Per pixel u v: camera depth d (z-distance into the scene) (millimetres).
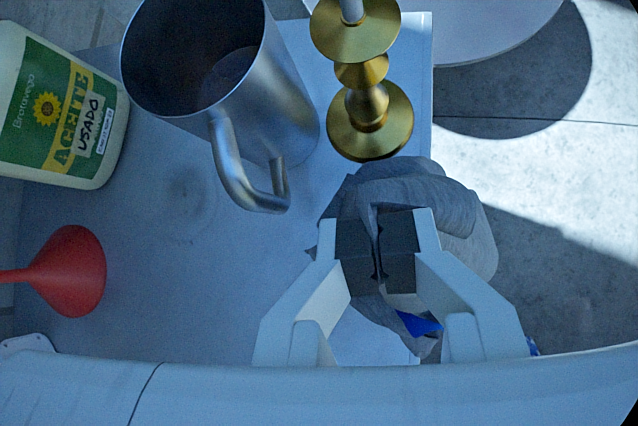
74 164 331
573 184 1033
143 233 373
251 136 225
